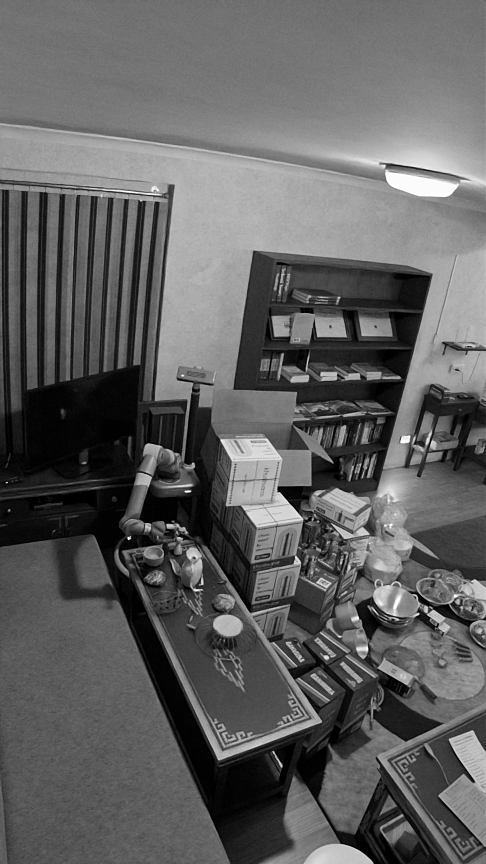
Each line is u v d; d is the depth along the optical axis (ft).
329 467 17.667
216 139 7.277
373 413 16.154
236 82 2.493
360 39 1.460
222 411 13.577
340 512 12.467
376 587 12.255
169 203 12.125
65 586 9.641
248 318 13.747
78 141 10.425
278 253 13.434
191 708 7.493
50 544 10.620
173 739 7.307
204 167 11.896
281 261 12.569
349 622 10.954
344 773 8.640
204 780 7.848
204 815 6.406
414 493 17.784
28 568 9.884
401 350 16.073
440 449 18.769
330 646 9.363
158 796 6.517
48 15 1.646
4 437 12.489
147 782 6.658
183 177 11.785
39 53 2.316
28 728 7.033
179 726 8.603
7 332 11.588
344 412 15.668
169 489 10.627
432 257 16.024
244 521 9.942
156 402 13.250
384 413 16.341
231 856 7.246
